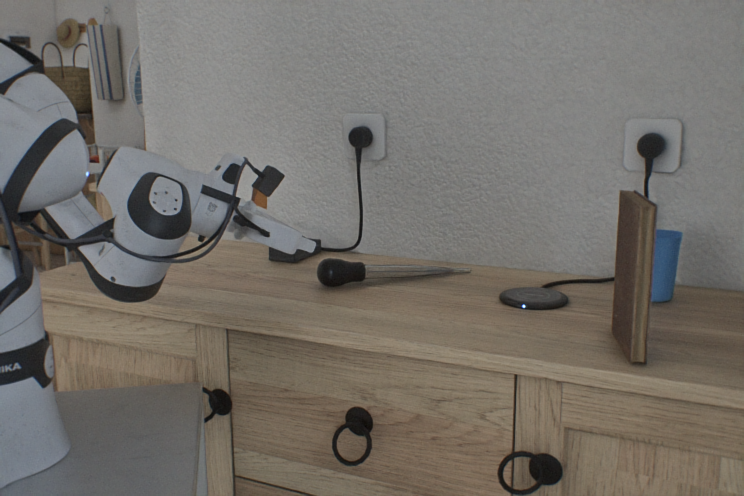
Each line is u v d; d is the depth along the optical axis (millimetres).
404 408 1063
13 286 853
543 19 1304
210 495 1249
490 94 1367
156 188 1084
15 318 867
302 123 1540
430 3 1382
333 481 1138
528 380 978
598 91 1288
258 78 1564
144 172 1118
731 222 1238
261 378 1160
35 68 1112
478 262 1435
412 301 1208
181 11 1613
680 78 1231
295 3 1497
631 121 1264
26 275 866
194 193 1152
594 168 1314
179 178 1147
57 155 883
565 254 1363
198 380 1215
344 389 1100
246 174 1620
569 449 980
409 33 1409
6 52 1112
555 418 972
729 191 1231
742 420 877
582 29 1280
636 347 937
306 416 1137
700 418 896
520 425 994
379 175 1489
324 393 1116
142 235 1057
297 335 1102
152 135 1707
